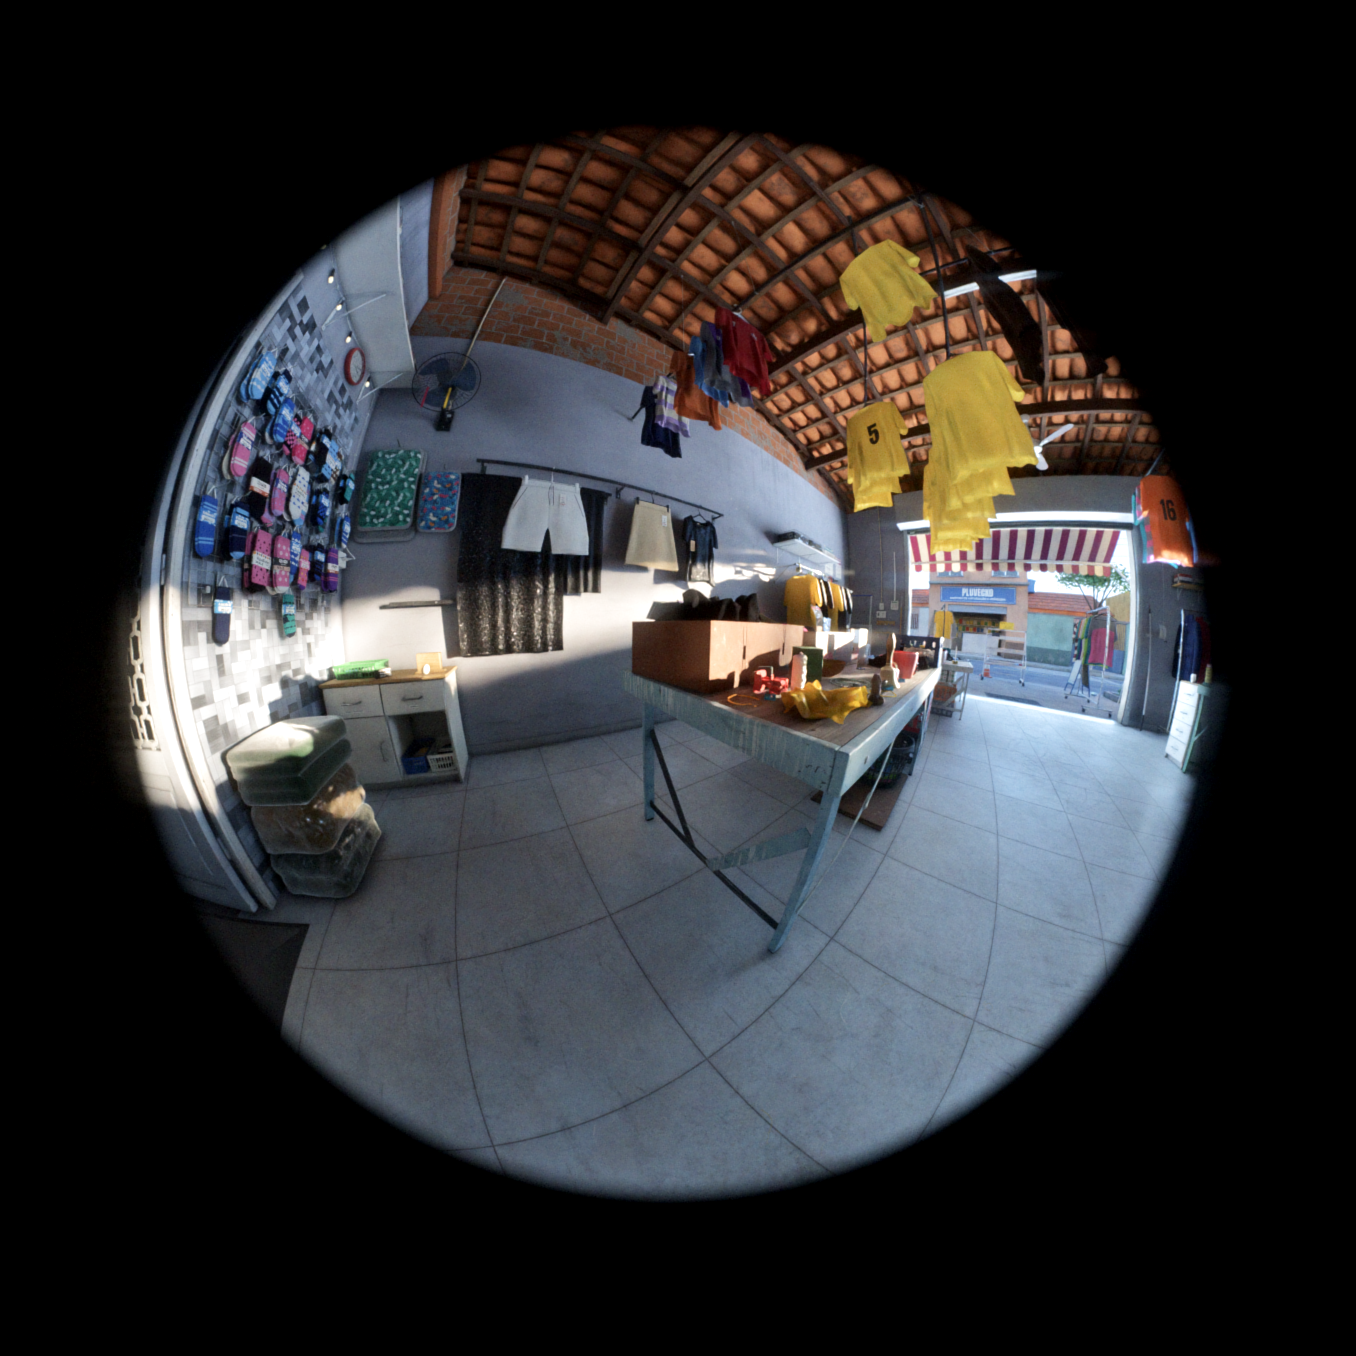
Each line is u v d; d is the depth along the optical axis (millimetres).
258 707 340
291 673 531
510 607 1455
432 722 1283
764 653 751
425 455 1015
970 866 502
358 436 709
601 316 1322
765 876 719
